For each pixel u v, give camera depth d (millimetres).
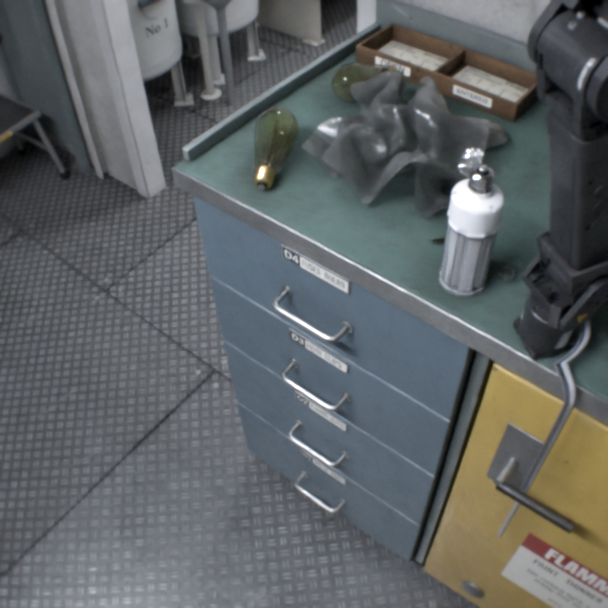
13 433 1725
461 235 715
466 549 1190
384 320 870
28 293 2062
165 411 1764
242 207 907
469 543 1165
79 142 2360
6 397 1803
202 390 1805
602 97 428
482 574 1219
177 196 2337
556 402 764
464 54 1113
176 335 1931
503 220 866
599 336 736
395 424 1030
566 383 704
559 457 826
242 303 1107
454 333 781
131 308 2005
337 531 1532
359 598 1423
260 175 900
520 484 922
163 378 1835
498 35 1068
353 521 1444
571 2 441
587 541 906
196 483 1625
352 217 877
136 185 2343
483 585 1251
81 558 1495
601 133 481
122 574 1470
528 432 837
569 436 786
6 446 1699
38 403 1788
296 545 1513
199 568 1480
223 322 1206
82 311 2004
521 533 1017
